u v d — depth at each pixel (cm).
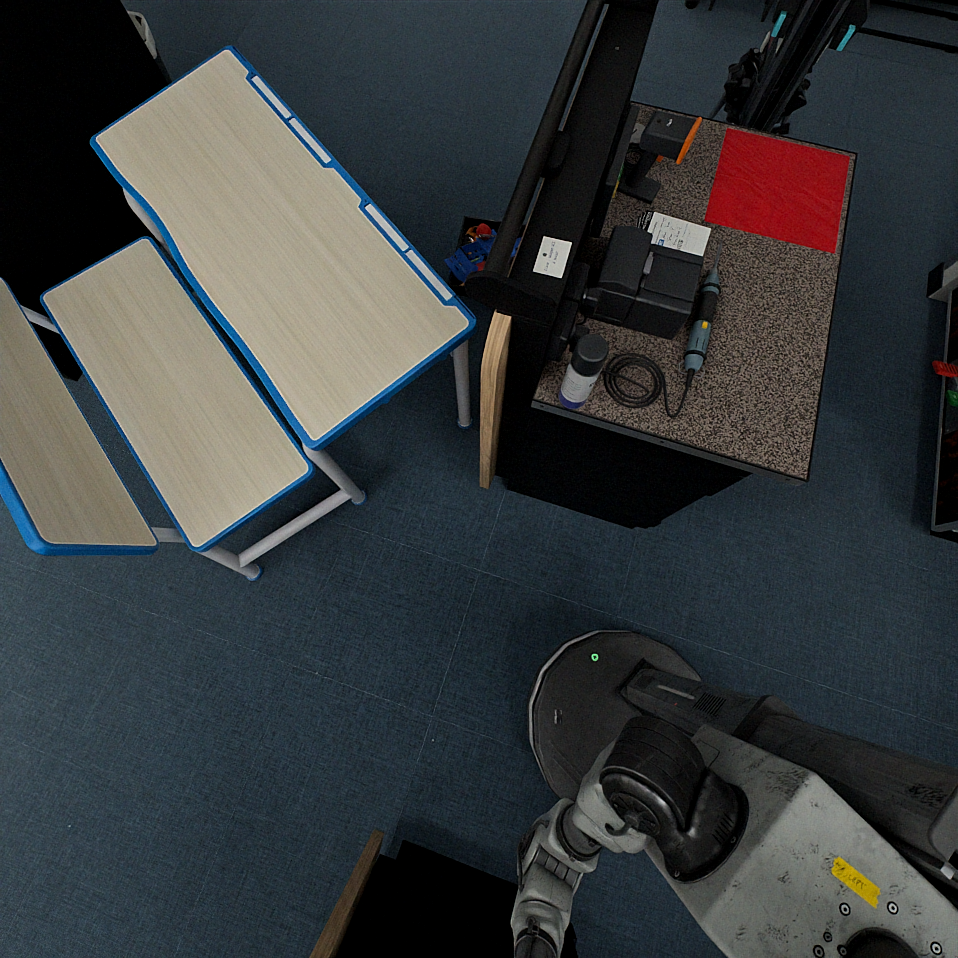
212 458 145.3
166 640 172.8
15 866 154.2
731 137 120.6
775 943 47.8
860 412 194.6
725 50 251.0
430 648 171.2
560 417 113.6
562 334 87.0
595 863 71.5
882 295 209.6
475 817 156.8
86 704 167.2
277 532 169.4
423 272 125.1
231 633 173.2
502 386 106.3
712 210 114.4
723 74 246.3
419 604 175.4
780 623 172.5
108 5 169.7
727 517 183.3
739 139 120.4
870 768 57.4
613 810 60.7
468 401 173.0
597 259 111.0
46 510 104.3
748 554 179.4
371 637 172.4
